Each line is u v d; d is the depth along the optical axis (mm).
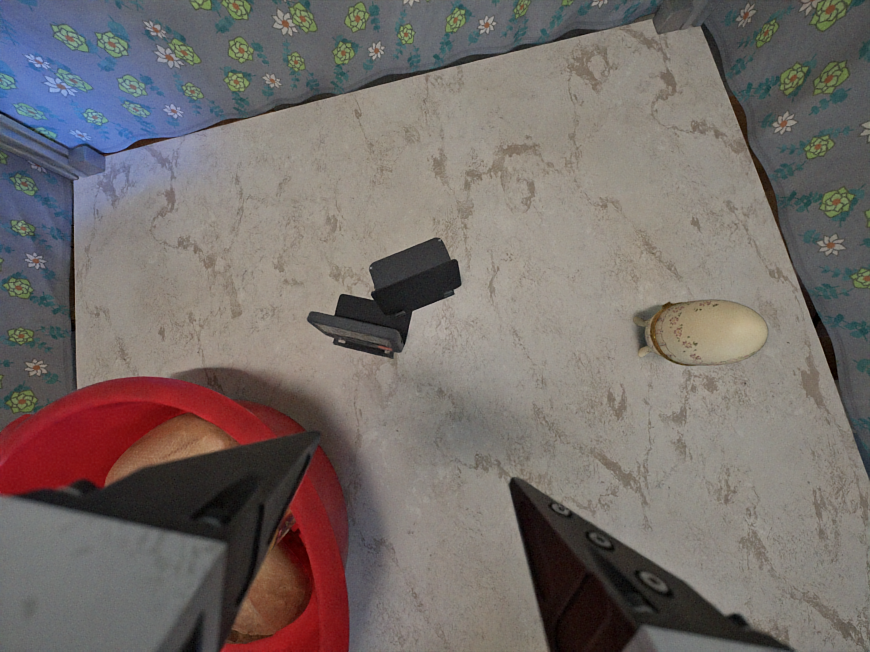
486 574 328
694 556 311
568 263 362
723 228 350
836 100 279
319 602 210
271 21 325
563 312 355
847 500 305
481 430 347
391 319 371
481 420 348
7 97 345
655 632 55
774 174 346
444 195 387
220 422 232
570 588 76
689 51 381
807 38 293
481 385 353
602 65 389
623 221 362
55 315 399
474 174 387
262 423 240
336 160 408
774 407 322
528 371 350
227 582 56
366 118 411
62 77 340
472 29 375
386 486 349
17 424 254
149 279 412
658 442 328
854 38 263
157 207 425
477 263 372
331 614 209
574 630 72
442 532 337
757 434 320
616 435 333
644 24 391
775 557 304
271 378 378
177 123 416
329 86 411
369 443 357
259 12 314
